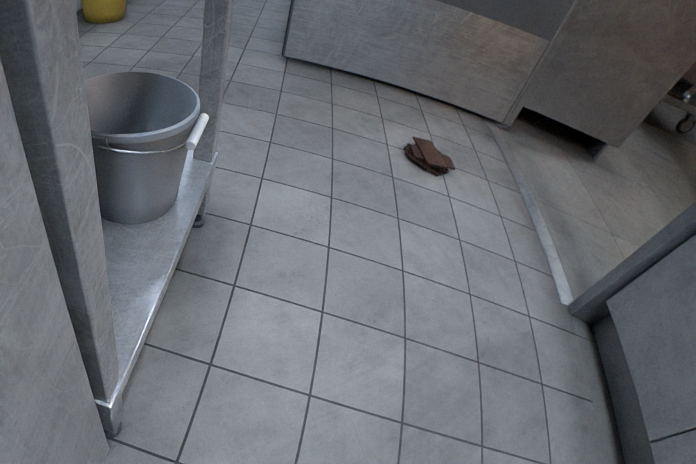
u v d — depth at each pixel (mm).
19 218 164
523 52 959
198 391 715
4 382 195
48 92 169
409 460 593
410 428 626
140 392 723
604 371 606
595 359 627
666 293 444
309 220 937
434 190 988
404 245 873
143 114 682
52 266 209
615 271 573
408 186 1000
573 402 584
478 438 590
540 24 854
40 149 198
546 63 955
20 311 190
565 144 1164
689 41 610
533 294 754
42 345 227
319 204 968
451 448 590
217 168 1069
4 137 136
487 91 1151
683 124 1277
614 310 575
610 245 822
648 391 447
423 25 1105
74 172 221
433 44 1139
